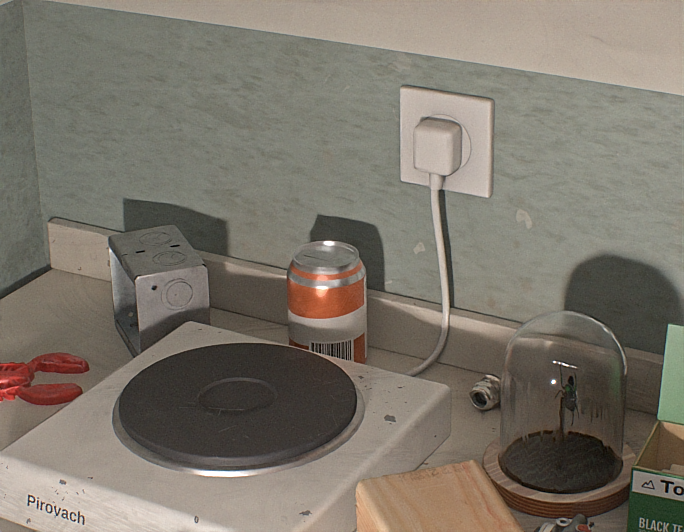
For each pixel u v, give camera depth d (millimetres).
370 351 1471
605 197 1322
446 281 1405
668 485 1159
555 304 1383
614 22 1263
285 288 1503
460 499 1081
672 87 1258
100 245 1600
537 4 1290
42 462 1195
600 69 1283
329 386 1267
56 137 1600
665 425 1225
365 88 1400
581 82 1295
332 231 1473
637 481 1168
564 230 1353
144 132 1541
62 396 1393
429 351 1447
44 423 1247
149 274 1403
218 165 1511
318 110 1432
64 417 1255
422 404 1263
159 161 1545
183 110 1508
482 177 1364
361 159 1429
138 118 1538
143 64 1512
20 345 1494
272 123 1462
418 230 1426
